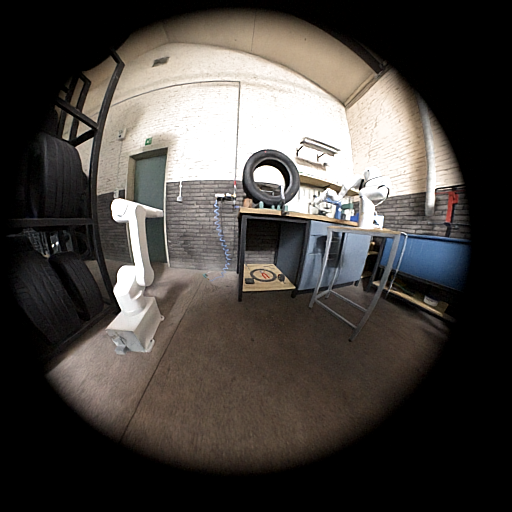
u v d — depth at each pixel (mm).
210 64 807
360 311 603
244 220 773
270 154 811
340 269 891
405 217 638
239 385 292
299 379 289
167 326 566
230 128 1156
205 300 903
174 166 1244
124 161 1151
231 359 415
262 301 921
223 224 1441
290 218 785
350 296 825
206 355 426
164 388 234
